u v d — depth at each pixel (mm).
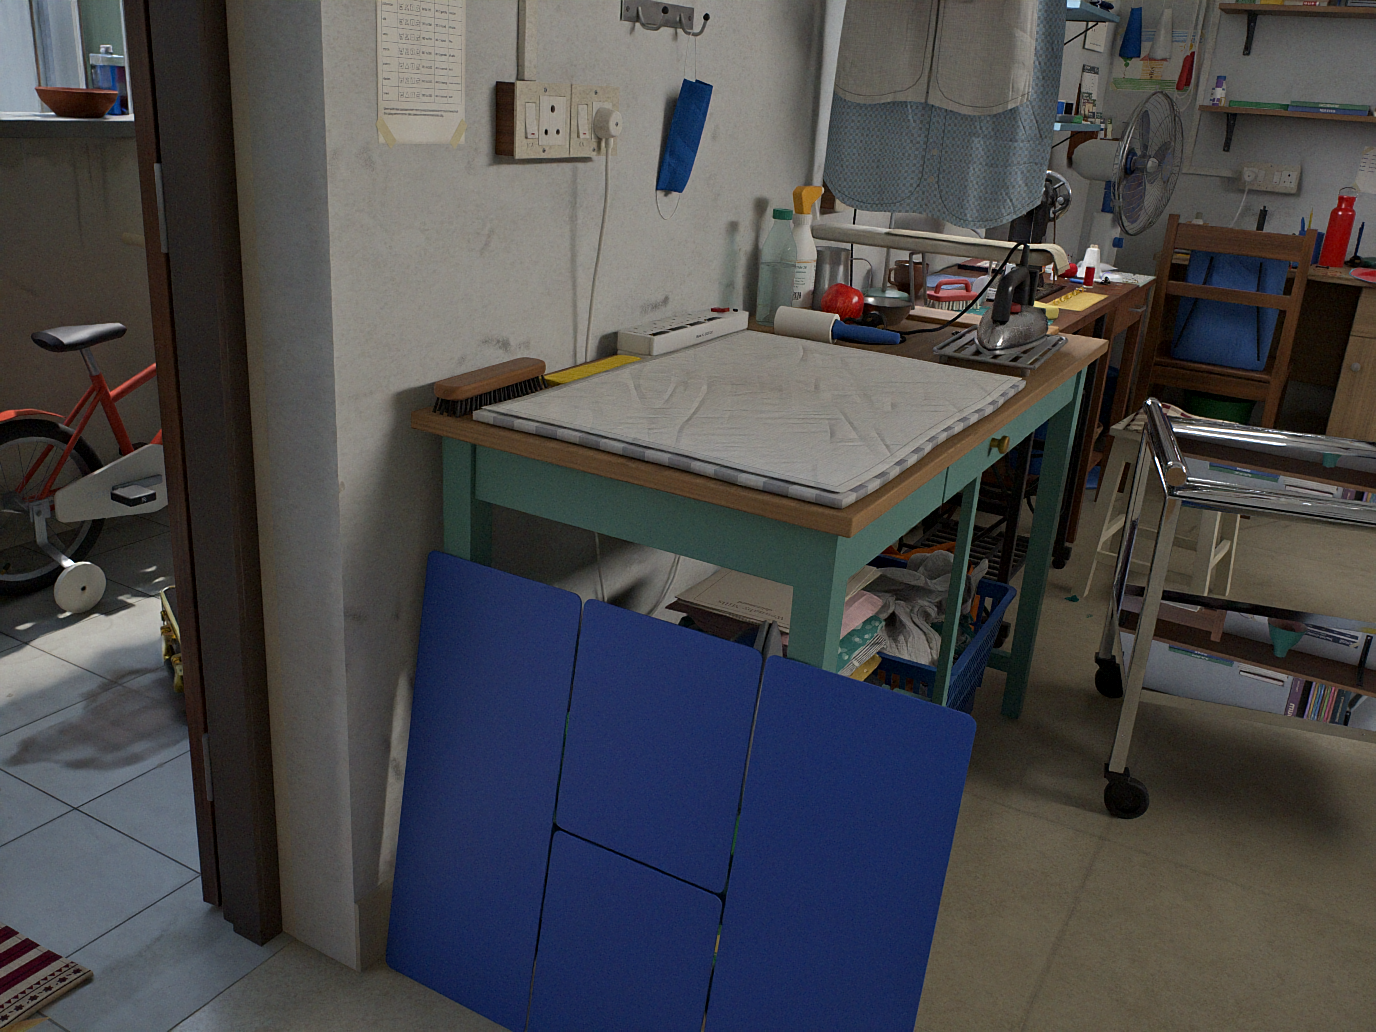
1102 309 2740
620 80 1717
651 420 1423
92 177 2881
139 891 1764
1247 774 2298
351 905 1610
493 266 1562
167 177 1366
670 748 1394
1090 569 3050
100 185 2903
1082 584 3069
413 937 1624
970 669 2225
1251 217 4263
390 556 1513
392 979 1633
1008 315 1921
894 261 2863
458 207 1478
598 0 1630
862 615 1872
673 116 1831
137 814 1939
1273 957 1799
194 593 1562
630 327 1837
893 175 2249
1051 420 2241
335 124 1279
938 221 3080
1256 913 1896
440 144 1425
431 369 1501
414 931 1622
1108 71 4367
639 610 2129
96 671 2367
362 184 1332
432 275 1464
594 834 1460
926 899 1262
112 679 2341
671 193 1907
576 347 1771
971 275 3063
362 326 1381
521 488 1448
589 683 1439
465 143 1463
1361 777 2316
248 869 1637
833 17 2277
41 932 1669
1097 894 1915
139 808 1954
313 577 1470
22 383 2843
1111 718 2472
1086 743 2368
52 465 2958
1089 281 2985
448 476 1492
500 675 1503
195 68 1284
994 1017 1642
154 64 1328
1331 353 4176
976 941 1788
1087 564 3052
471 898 1566
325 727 1536
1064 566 3242
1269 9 3882
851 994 1316
